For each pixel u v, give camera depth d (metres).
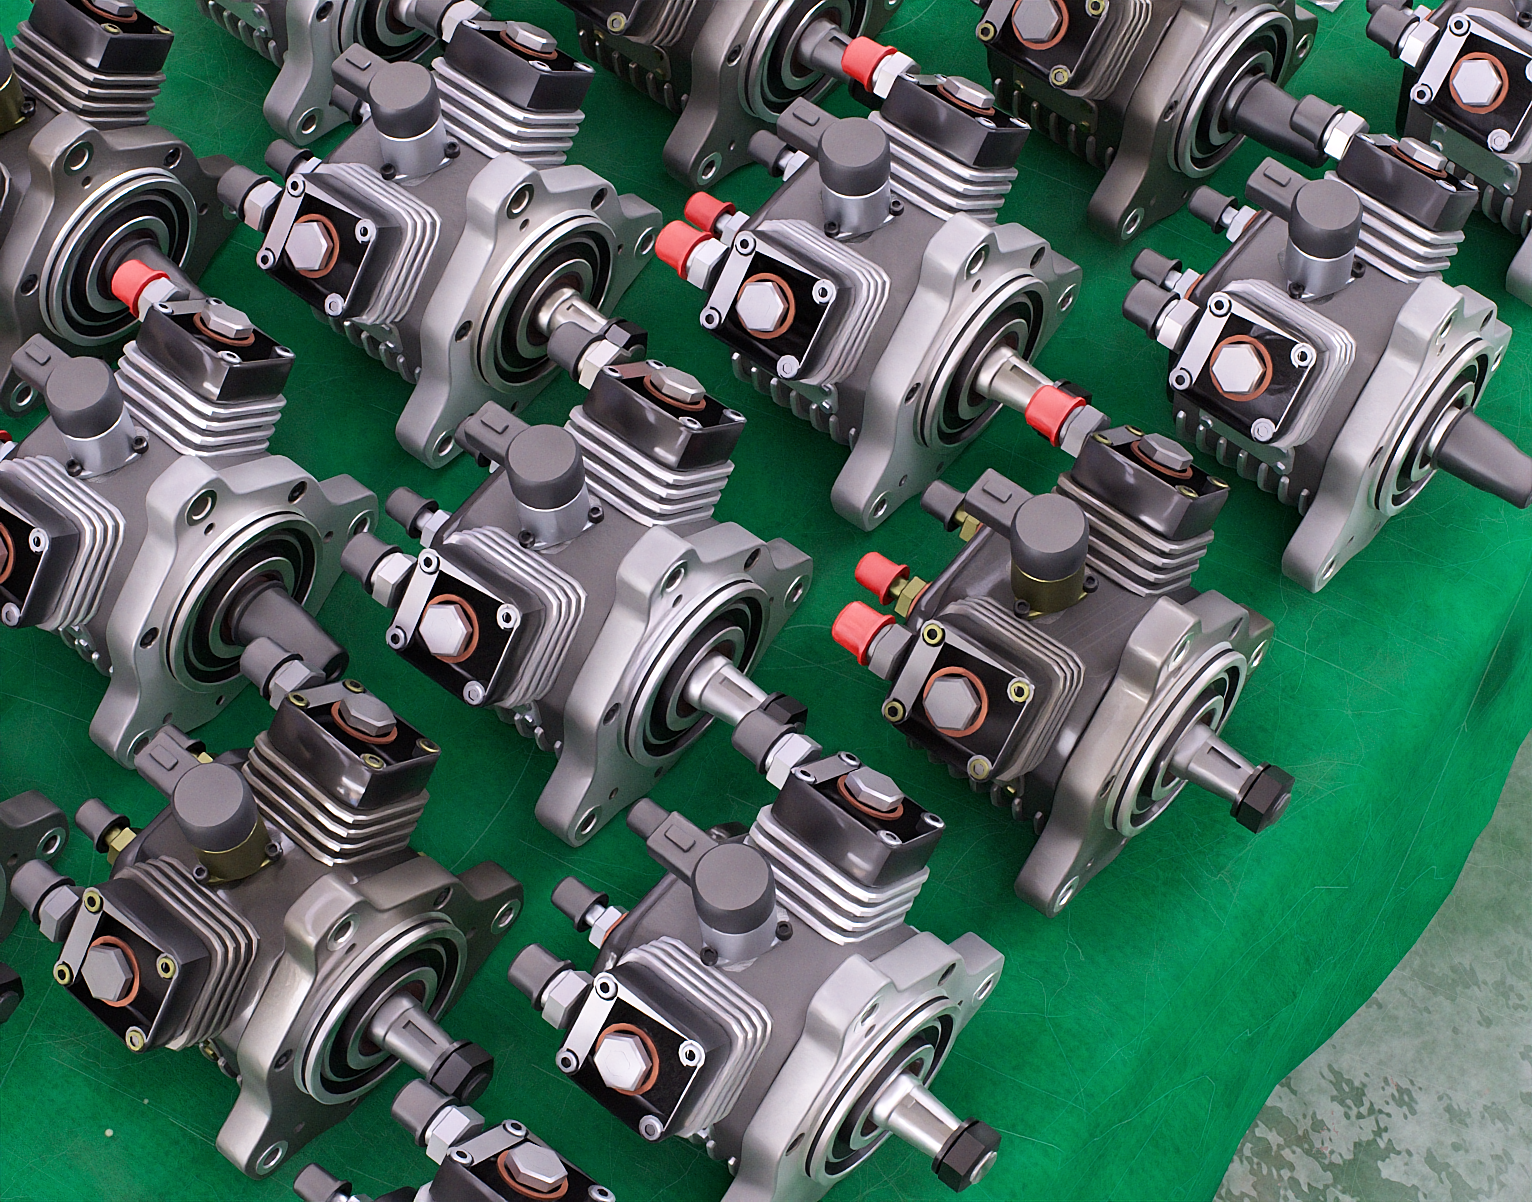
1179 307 1.128
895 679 1.067
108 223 1.208
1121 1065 1.117
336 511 1.178
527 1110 1.112
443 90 1.193
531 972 1.009
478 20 1.205
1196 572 1.215
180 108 1.340
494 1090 1.116
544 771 1.179
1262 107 1.238
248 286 1.292
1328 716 1.183
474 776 1.178
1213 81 1.219
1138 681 1.061
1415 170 1.144
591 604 1.091
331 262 1.151
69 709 1.196
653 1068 0.990
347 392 1.264
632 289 1.285
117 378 1.136
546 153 1.212
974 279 1.147
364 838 1.052
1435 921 1.299
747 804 1.170
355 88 1.162
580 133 1.326
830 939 1.025
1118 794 1.088
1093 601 1.087
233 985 1.030
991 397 1.189
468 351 1.190
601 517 1.101
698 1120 1.007
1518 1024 1.274
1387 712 1.184
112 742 1.142
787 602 1.180
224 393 1.119
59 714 1.195
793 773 1.031
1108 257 1.288
